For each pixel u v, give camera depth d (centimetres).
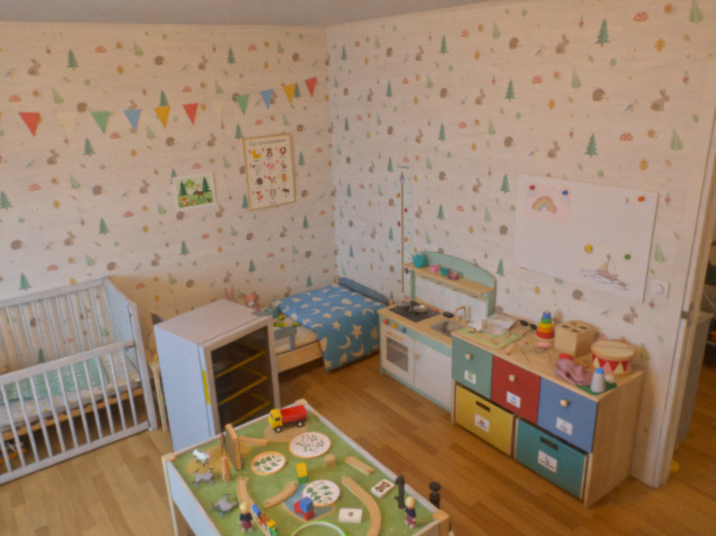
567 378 280.7
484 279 364.9
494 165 341.6
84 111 360.2
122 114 373.8
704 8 235.1
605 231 291.7
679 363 277.7
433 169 384.2
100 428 348.5
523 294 345.7
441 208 386.4
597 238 296.3
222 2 270.3
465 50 339.9
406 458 332.7
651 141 264.3
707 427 349.8
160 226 407.3
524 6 301.7
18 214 352.6
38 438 364.7
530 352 311.4
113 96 368.0
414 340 382.9
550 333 322.9
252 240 454.1
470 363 331.6
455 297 390.5
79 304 387.5
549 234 319.6
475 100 342.2
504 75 321.5
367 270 473.7
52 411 333.3
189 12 307.9
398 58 387.6
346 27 422.6
